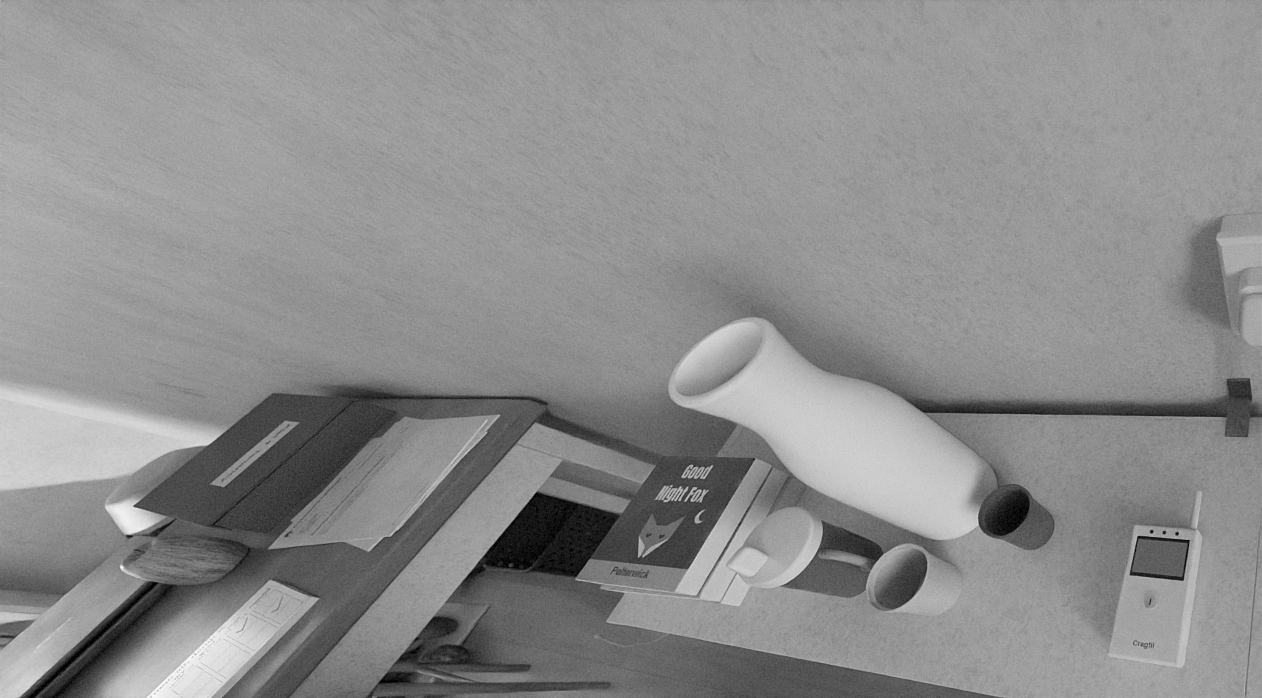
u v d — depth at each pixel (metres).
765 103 0.274
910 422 0.368
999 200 0.310
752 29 0.240
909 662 0.417
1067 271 0.358
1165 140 0.260
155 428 1.667
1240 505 0.420
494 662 1.509
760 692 1.260
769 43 0.245
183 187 0.422
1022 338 0.443
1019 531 0.396
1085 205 0.304
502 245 0.431
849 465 0.334
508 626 1.570
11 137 0.396
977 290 0.392
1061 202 0.305
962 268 0.371
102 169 0.416
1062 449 0.491
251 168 0.387
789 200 0.336
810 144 0.293
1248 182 0.274
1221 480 0.436
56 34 0.301
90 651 0.679
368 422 0.822
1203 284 0.350
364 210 0.414
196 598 0.705
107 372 1.056
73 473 1.665
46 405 1.567
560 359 0.637
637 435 0.899
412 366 0.743
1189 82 0.233
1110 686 0.372
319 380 0.880
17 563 1.598
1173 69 0.229
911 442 0.365
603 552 0.478
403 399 0.866
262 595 0.660
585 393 0.739
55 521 1.644
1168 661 0.349
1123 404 0.526
